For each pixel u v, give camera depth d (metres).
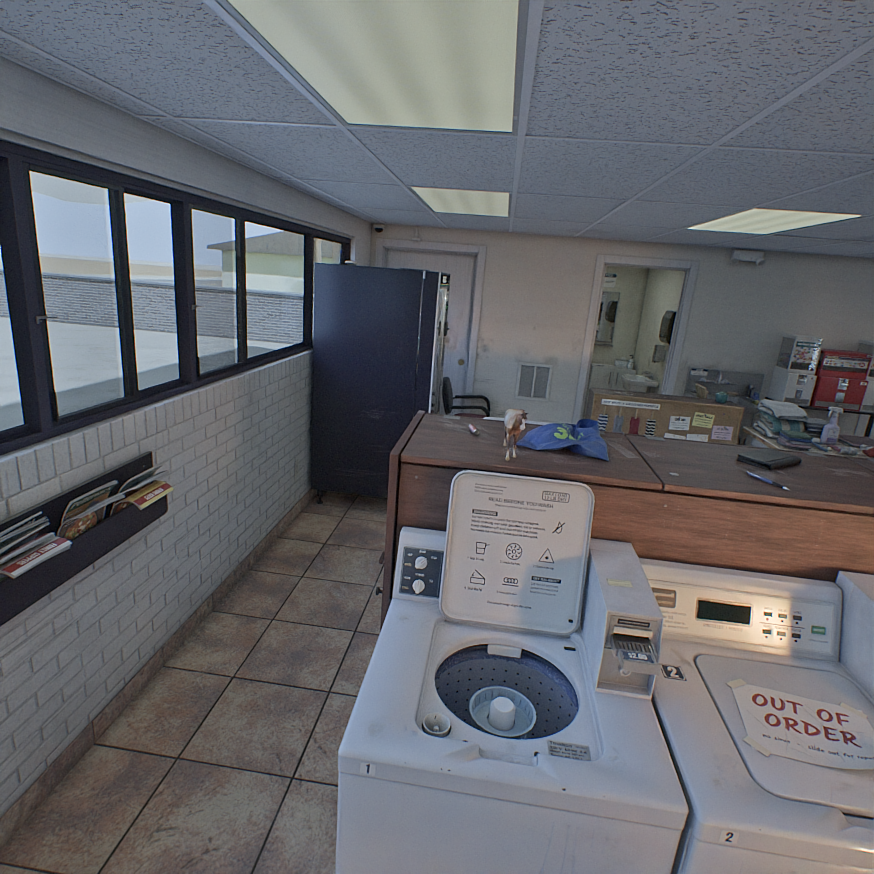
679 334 5.389
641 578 1.377
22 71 1.512
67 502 1.823
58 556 1.737
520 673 1.582
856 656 1.386
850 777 1.091
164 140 2.148
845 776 1.092
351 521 4.140
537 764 1.076
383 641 1.386
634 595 1.305
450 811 1.067
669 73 1.223
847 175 2.030
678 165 2.082
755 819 0.988
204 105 1.775
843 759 1.128
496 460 1.575
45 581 1.695
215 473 2.860
